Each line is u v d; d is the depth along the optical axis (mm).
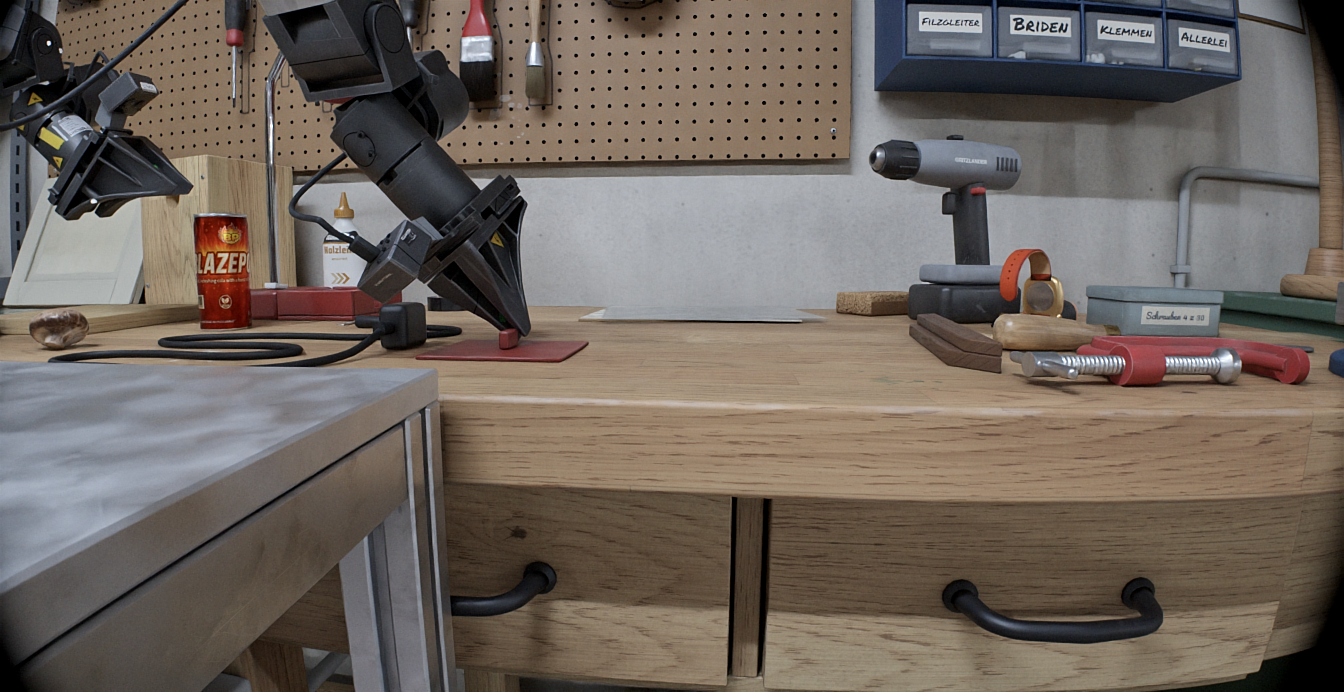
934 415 300
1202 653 339
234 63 954
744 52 900
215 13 978
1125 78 757
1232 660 337
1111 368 345
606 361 436
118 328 623
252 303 732
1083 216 897
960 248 743
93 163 553
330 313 722
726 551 362
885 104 910
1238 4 822
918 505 347
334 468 216
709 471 315
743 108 910
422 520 291
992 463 299
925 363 432
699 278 970
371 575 287
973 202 718
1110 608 342
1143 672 344
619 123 931
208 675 145
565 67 929
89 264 963
